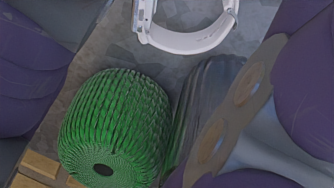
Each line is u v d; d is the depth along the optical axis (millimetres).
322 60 54
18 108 64
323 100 54
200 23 301
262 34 303
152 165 278
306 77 56
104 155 269
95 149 268
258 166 62
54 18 56
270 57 69
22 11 57
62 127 278
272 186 58
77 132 266
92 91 292
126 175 278
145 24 255
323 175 65
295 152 64
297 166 64
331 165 64
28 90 63
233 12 266
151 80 320
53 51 61
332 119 54
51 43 60
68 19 56
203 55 314
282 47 67
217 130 69
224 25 279
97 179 283
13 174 69
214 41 278
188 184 68
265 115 61
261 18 297
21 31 57
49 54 61
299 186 60
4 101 62
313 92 55
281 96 60
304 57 57
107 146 265
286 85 59
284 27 75
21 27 57
